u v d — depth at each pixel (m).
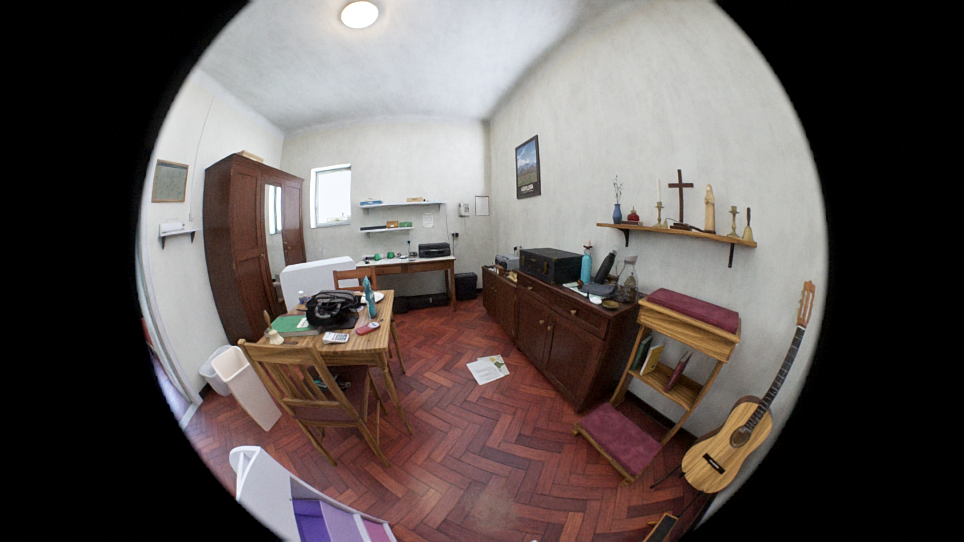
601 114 0.999
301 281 1.327
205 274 0.534
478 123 2.793
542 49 1.109
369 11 0.451
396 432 0.810
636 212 0.881
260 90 0.600
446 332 2.070
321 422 0.454
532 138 1.822
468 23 0.824
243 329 0.815
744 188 0.275
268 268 1.284
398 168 2.544
